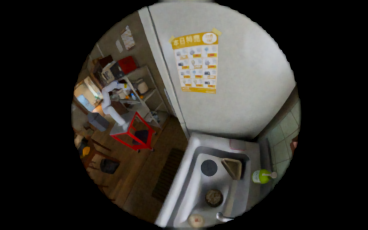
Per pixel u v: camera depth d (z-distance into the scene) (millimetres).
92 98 4357
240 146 432
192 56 266
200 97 409
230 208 308
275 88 211
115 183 954
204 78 321
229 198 360
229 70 255
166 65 344
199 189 454
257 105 304
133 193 849
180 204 384
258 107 308
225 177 472
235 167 500
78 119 1767
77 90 3078
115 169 1147
